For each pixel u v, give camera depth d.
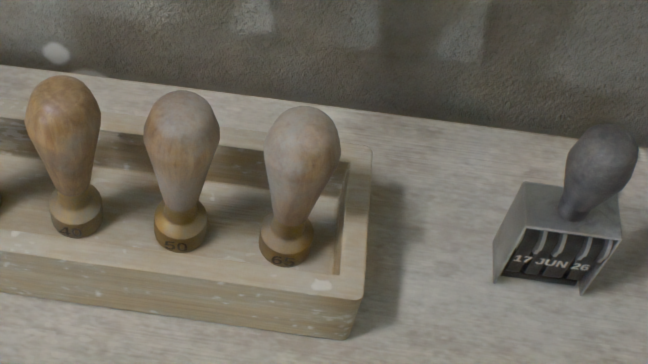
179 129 0.372
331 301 0.403
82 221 0.436
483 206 0.470
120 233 0.448
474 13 0.450
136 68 0.518
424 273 0.451
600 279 0.450
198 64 0.508
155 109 0.377
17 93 0.501
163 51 0.504
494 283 0.444
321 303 0.406
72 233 0.441
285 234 0.425
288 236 0.426
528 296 0.445
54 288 0.430
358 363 0.427
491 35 0.460
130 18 0.487
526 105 0.496
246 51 0.494
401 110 0.514
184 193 0.405
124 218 0.452
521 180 0.478
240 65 0.504
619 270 0.453
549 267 0.430
